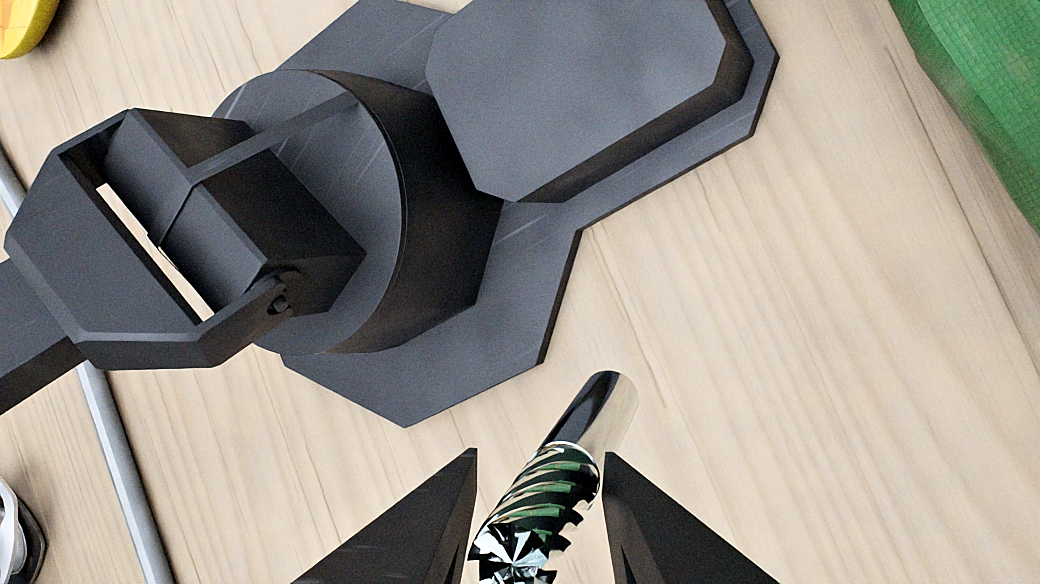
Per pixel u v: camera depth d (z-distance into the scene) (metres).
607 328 0.392
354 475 0.470
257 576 0.513
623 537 0.141
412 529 0.127
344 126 0.351
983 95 0.239
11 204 0.573
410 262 0.353
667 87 0.314
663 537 0.126
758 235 0.356
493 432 0.425
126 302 0.294
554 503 0.141
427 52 0.415
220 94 0.495
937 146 0.322
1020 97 0.231
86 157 0.333
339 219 0.356
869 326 0.338
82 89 0.552
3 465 0.629
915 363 0.332
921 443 0.333
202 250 0.314
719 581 0.115
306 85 0.359
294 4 0.463
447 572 0.133
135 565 0.566
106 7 0.535
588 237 0.392
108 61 0.538
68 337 0.294
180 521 0.541
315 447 0.482
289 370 0.487
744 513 0.368
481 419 0.428
